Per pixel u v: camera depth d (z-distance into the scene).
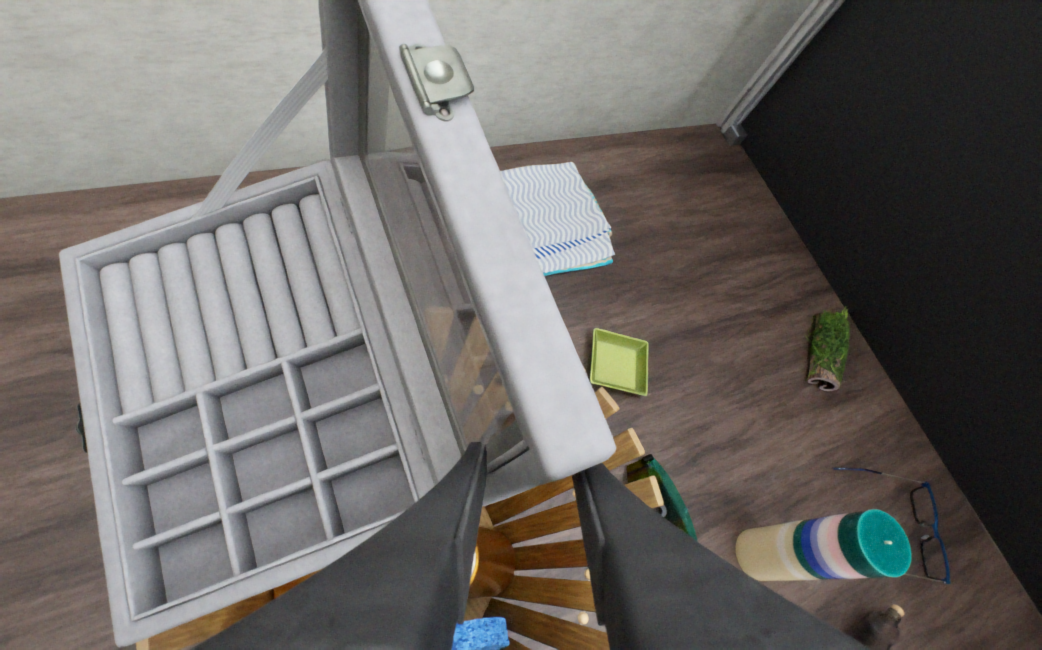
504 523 0.613
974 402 0.821
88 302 0.281
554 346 0.119
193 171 0.857
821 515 0.779
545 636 0.483
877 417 0.886
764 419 0.825
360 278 0.277
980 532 0.842
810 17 0.892
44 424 0.575
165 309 0.291
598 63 0.967
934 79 0.776
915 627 0.743
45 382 0.592
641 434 0.758
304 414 0.265
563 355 0.119
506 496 0.148
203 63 0.705
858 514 0.569
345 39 0.222
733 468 0.774
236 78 0.741
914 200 0.834
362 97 0.245
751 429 0.810
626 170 0.978
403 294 0.266
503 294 0.121
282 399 0.284
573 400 0.115
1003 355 0.775
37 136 0.713
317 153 0.918
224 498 0.256
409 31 0.143
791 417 0.840
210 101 0.758
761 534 0.688
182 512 0.270
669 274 0.899
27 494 0.546
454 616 0.093
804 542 0.613
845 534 0.565
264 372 0.277
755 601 0.074
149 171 0.827
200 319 0.289
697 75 1.101
